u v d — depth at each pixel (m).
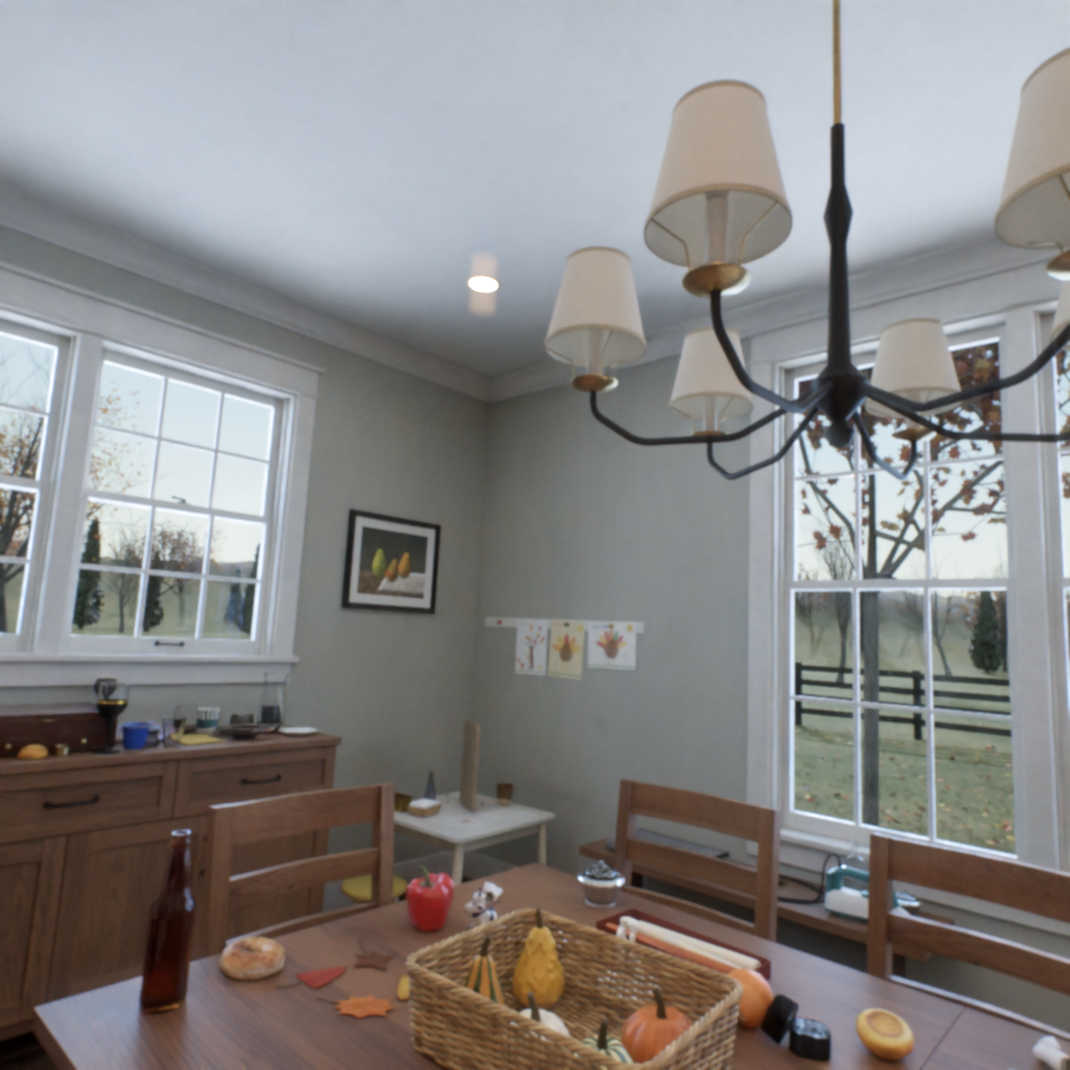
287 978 1.119
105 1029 0.958
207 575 3.080
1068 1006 2.158
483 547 4.150
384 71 1.900
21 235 2.597
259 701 3.149
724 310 3.173
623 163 2.222
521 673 3.813
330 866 1.532
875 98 1.911
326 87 1.967
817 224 2.493
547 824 3.570
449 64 1.866
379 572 3.629
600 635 3.498
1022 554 2.377
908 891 2.464
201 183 2.431
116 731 2.504
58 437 2.683
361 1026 0.995
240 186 2.437
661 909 1.480
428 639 3.849
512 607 3.930
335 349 3.528
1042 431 2.430
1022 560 2.375
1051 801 2.240
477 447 4.189
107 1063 0.886
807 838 2.695
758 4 1.647
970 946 1.284
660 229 0.709
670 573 3.287
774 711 2.884
